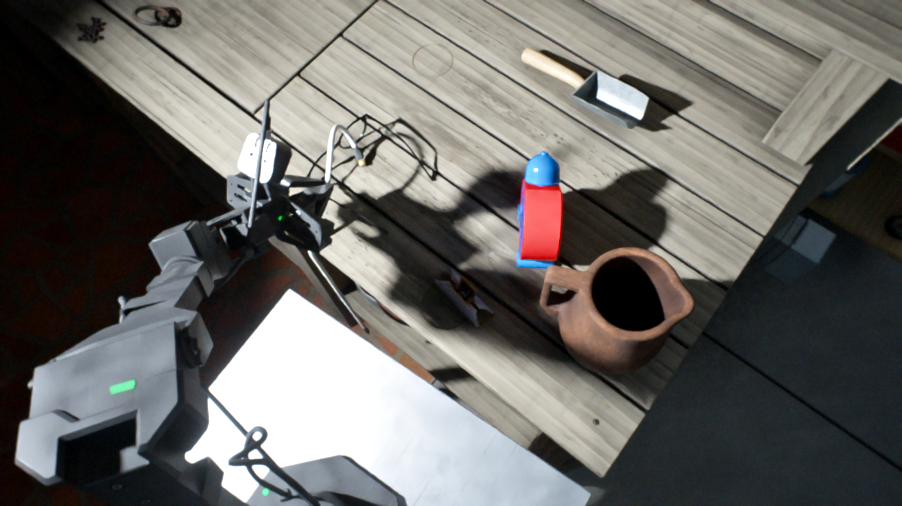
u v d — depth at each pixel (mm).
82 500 1596
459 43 1035
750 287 1768
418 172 940
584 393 805
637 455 1600
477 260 881
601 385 808
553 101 984
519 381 813
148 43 1052
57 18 1080
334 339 816
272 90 1008
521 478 743
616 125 963
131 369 383
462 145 956
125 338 397
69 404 373
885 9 634
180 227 605
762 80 922
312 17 1065
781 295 1757
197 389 389
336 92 1002
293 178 801
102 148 2013
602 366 739
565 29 1039
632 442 1613
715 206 912
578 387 808
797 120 869
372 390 789
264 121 665
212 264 620
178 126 985
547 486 739
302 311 832
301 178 814
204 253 608
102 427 359
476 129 967
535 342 833
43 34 1781
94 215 1918
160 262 587
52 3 1094
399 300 861
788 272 1366
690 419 1631
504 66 1013
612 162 937
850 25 627
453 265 885
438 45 1033
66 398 376
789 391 1659
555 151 947
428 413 776
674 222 896
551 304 767
